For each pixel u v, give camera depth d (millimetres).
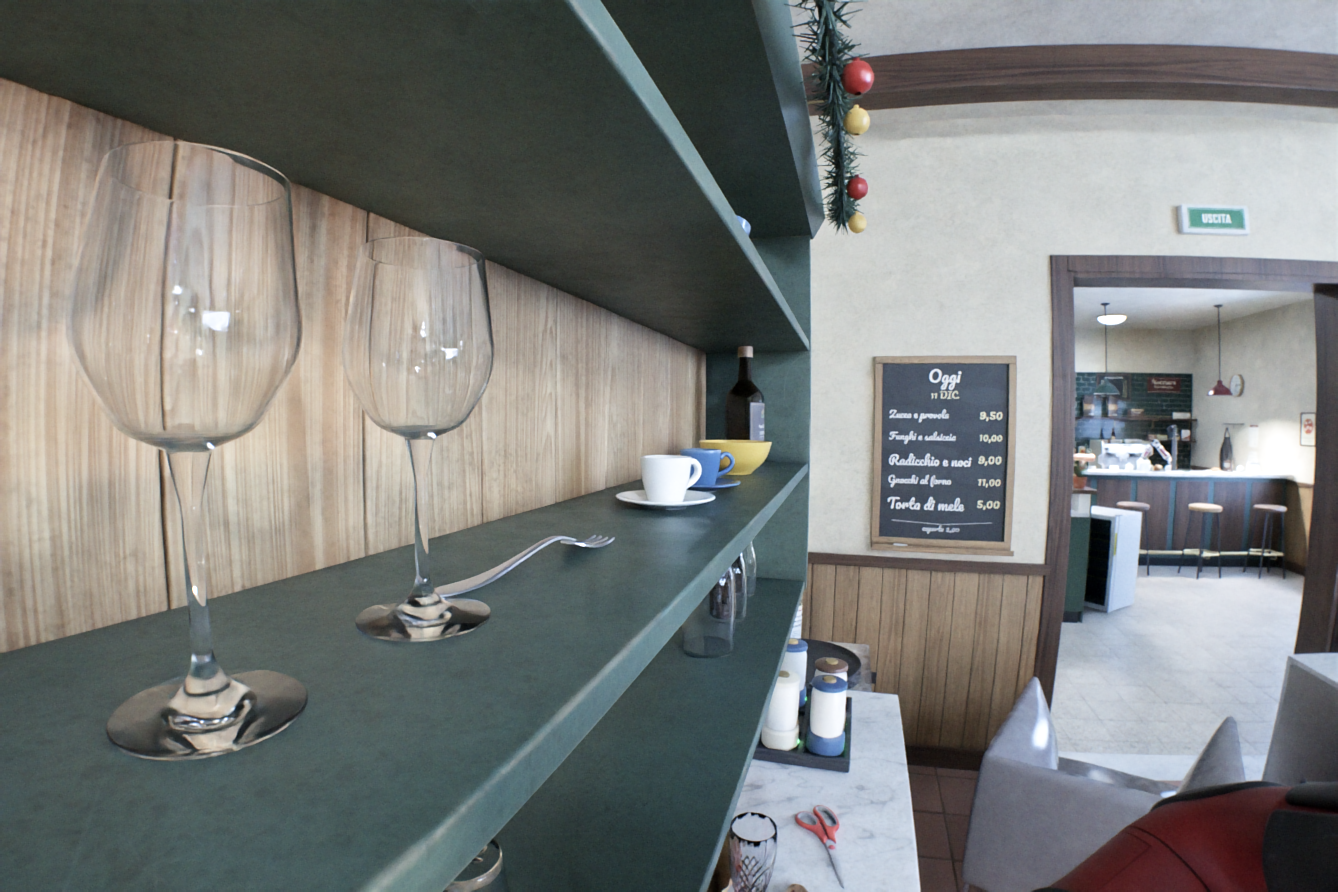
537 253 563
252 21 195
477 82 258
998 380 2428
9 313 213
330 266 400
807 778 1138
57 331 235
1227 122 2020
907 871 848
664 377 1149
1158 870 255
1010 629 2444
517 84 261
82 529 248
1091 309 6533
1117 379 7765
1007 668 2448
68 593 240
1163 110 2086
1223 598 4528
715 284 697
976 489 2473
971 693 2503
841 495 2690
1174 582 5162
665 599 348
